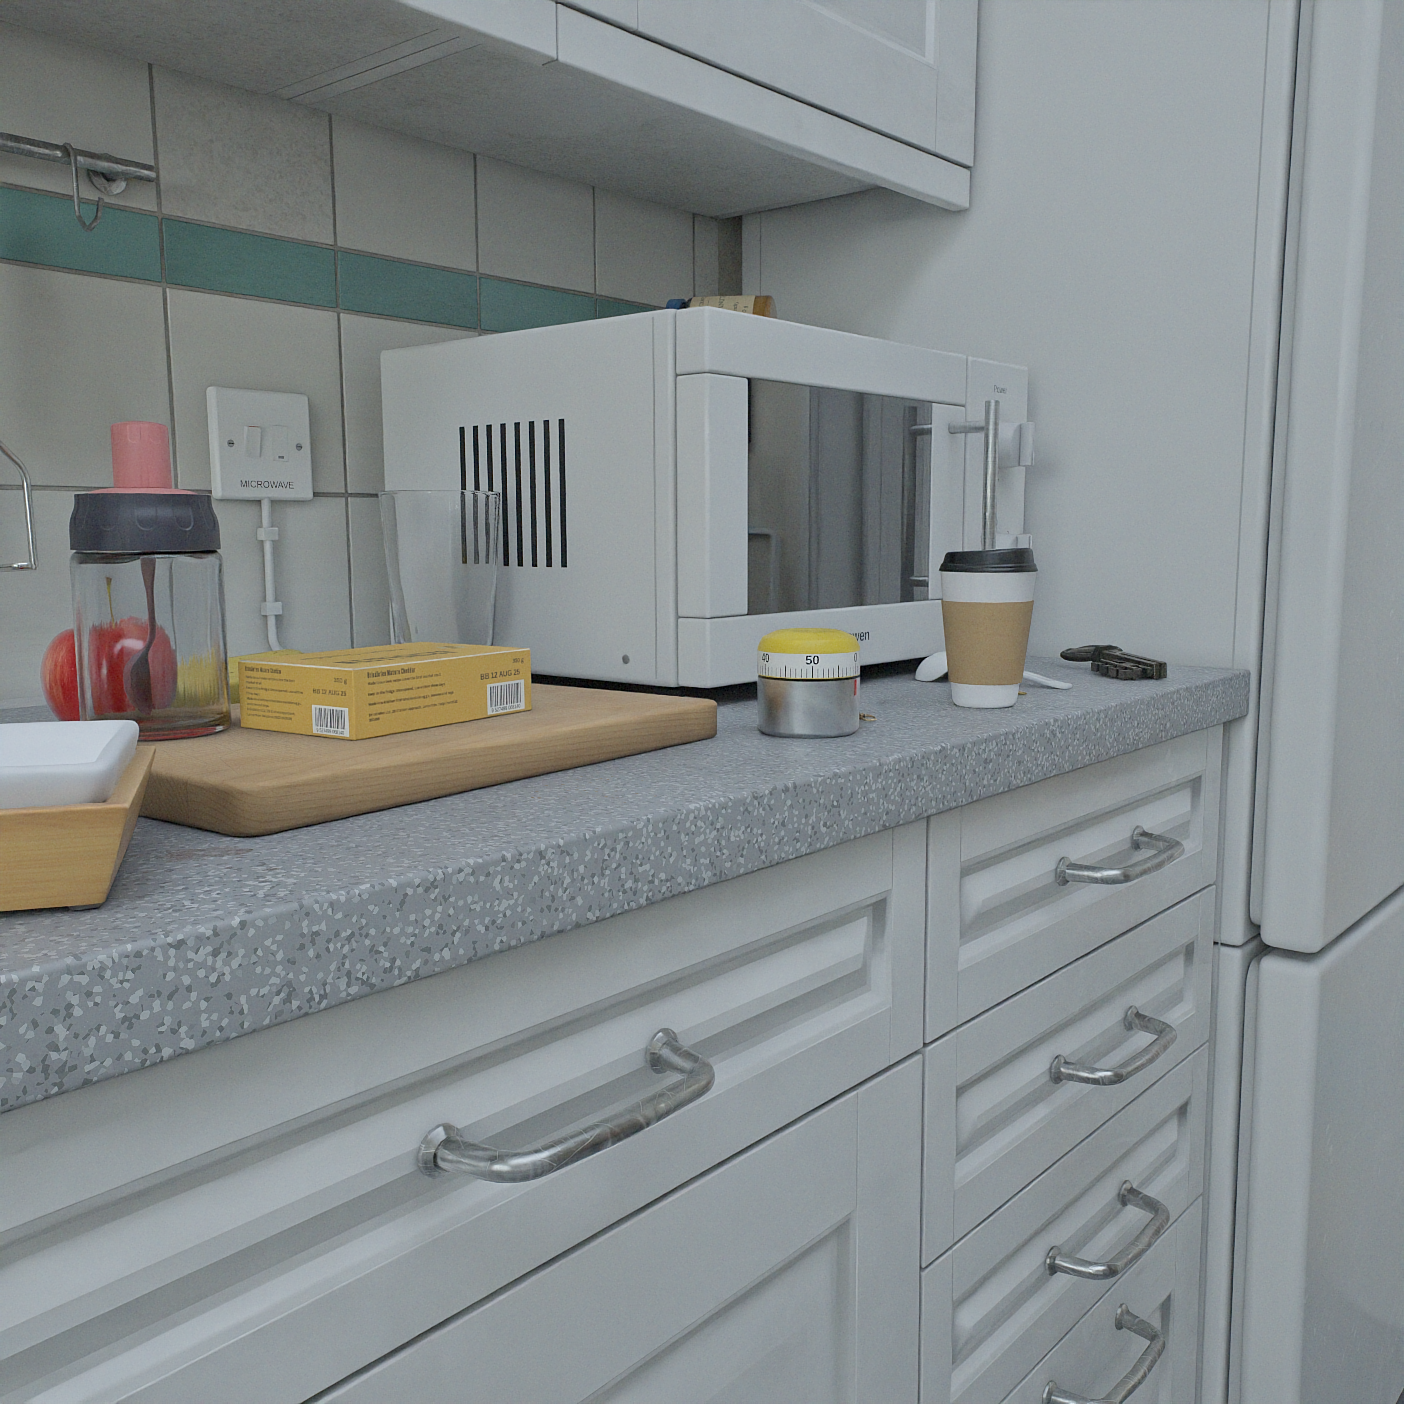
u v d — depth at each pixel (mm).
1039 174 1237
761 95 1028
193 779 551
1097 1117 1009
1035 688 1025
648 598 935
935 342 1324
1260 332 1127
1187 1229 1182
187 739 650
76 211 912
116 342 977
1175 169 1158
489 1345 545
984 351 1291
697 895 624
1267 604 1157
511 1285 557
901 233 1336
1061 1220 989
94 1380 423
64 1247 414
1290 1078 1175
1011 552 888
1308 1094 1170
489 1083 541
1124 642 1230
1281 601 1139
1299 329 1108
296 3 870
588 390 952
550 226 1285
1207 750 1126
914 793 741
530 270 1271
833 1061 725
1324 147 1082
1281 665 1144
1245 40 1112
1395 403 1187
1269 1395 1218
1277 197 1109
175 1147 432
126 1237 427
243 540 1066
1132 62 1173
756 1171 678
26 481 876
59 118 935
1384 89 1078
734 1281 671
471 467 1042
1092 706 921
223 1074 443
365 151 1123
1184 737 1083
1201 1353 1255
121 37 932
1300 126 1103
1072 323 1231
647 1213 615
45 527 949
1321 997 1165
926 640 1122
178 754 607
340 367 1123
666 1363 646
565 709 753
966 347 1303
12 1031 376
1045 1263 957
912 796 740
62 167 939
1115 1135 1039
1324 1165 1215
